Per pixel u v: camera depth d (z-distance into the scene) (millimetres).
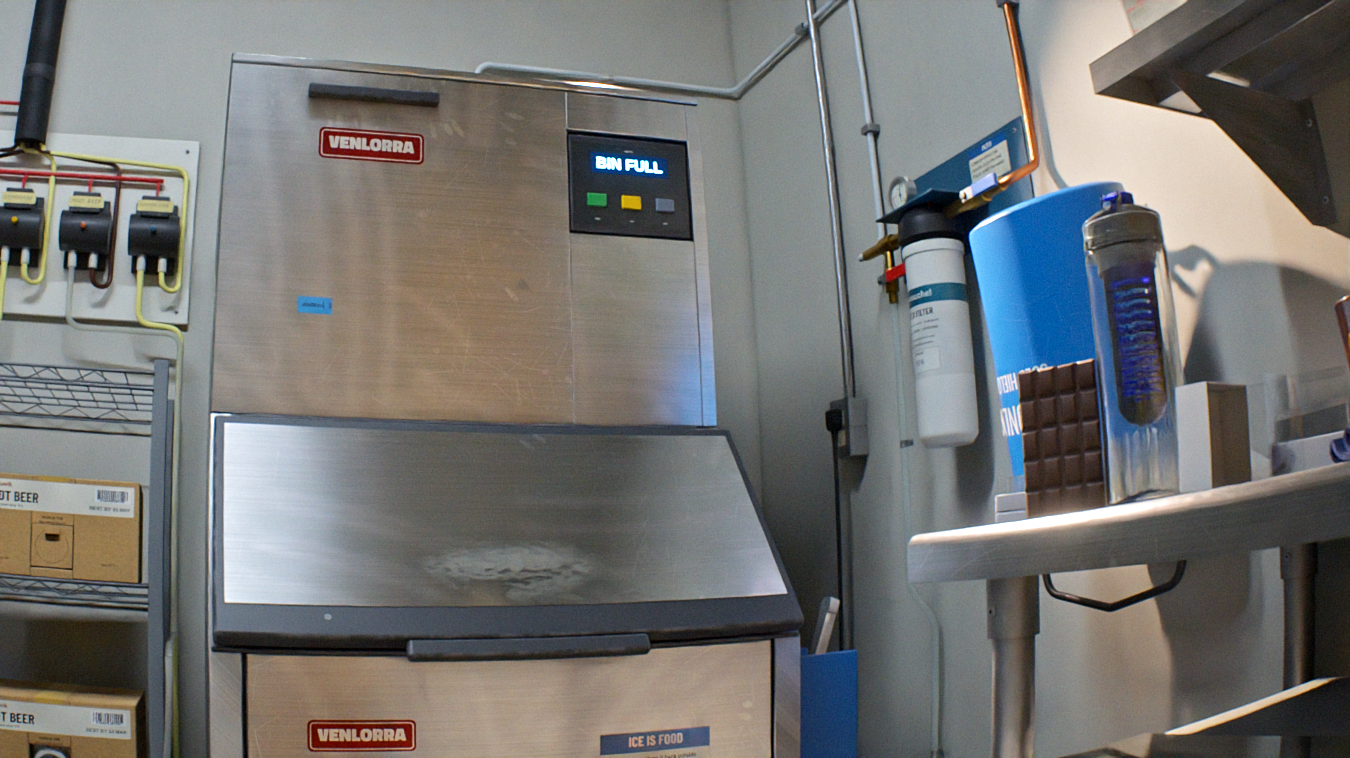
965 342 1758
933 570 914
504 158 1788
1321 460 640
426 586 1364
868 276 2180
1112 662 1393
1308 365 1112
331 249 1682
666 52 2796
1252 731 752
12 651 2066
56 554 1737
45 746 1662
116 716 1679
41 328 2257
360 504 1450
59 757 1635
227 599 1287
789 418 2453
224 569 1321
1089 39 1557
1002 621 883
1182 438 666
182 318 2323
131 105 2431
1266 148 1097
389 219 1716
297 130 1718
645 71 2765
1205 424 651
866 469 2129
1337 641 995
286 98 1727
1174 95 1161
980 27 1840
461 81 1814
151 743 1673
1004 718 861
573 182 1808
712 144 2757
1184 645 1258
